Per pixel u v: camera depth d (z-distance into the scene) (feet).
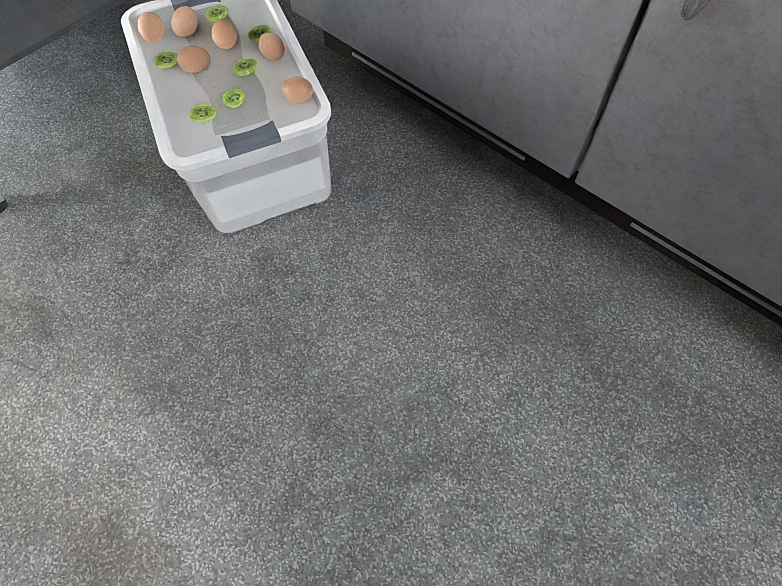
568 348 3.203
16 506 2.861
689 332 3.234
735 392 3.059
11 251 3.611
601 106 2.817
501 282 3.420
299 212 3.711
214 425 3.035
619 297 3.352
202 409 3.079
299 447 2.967
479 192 3.756
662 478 2.852
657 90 2.500
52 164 3.959
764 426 2.968
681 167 2.686
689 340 3.210
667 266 3.448
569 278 3.423
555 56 2.751
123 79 4.362
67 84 4.347
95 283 3.483
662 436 2.953
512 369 3.149
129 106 4.219
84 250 3.603
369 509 2.811
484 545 2.721
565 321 3.285
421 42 3.347
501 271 3.458
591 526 2.752
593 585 2.631
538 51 2.801
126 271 3.520
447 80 3.416
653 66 2.436
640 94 2.572
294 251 3.563
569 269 3.453
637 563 2.671
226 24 3.272
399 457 2.930
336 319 3.325
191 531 2.783
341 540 2.746
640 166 2.850
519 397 3.071
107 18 4.721
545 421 3.004
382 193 3.771
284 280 3.462
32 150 4.026
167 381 3.162
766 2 1.988
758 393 3.053
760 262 2.748
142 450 2.980
